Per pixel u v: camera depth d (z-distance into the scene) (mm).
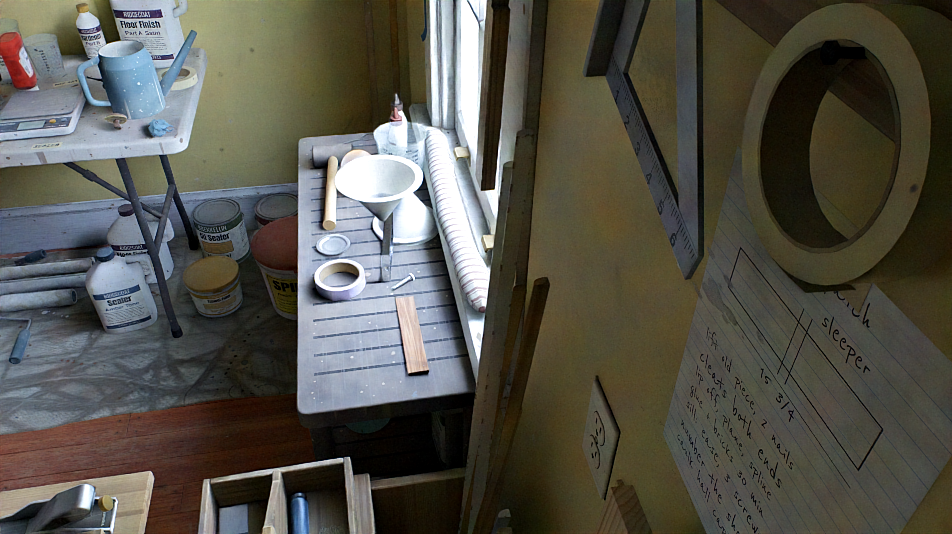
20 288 2462
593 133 671
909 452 309
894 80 236
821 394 366
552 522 1027
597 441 747
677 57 407
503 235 872
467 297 1293
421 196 1651
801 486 393
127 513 957
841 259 264
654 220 553
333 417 1181
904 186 234
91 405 2107
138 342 2311
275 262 2232
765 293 408
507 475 1373
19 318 2354
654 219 553
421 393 1199
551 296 892
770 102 301
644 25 532
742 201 421
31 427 2047
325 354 1265
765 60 384
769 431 419
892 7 248
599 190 672
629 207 601
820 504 377
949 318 281
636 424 642
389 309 1357
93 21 2108
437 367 1245
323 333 1306
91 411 2091
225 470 1947
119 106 1890
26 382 2174
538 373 1011
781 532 417
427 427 1537
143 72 1861
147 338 2325
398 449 1493
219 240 2530
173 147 1853
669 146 513
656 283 563
